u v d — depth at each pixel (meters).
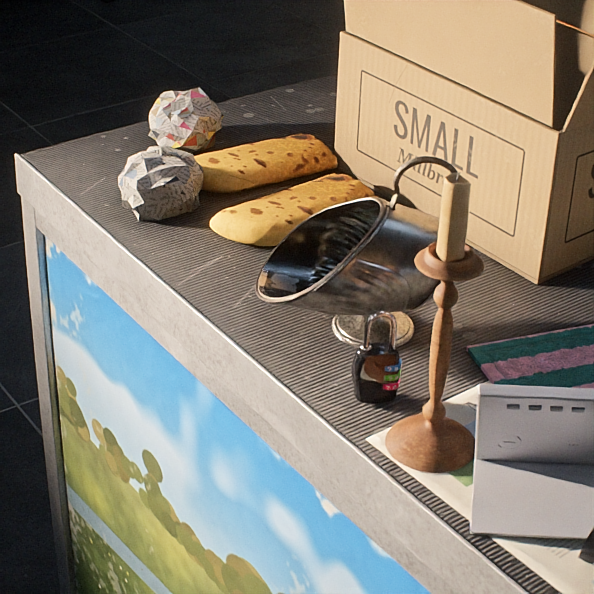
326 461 0.864
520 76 0.948
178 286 0.992
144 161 1.060
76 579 1.433
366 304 0.889
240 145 1.206
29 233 1.212
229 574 1.076
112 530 1.283
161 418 1.097
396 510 0.809
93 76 3.351
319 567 0.940
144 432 1.137
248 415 0.944
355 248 0.877
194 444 1.057
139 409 1.131
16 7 3.807
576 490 0.785
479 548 0.754
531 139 0.965
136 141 1.207
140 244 1.044
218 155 1.137
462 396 0.882
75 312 1.192
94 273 1.107
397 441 0.828
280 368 0.904
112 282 1.080
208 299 0.977
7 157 2.934
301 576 0.968
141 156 1.068
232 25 3.699
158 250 1.037
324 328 0.949
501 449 0.800
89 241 1.089
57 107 3.178
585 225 1.018
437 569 0.789
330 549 0.918
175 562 1.168
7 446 2.051
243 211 1.050
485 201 1.028
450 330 0.786
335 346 0.930
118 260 1.050
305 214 1.053
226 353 0.938
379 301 0.889
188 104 1.167
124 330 1.108
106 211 1.090
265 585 1.025
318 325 0.952
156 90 3.280
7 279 2.483
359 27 1.081
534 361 0.913
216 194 1.121
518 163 0.984
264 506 0.984
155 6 3.826
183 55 3.490
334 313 0.905
